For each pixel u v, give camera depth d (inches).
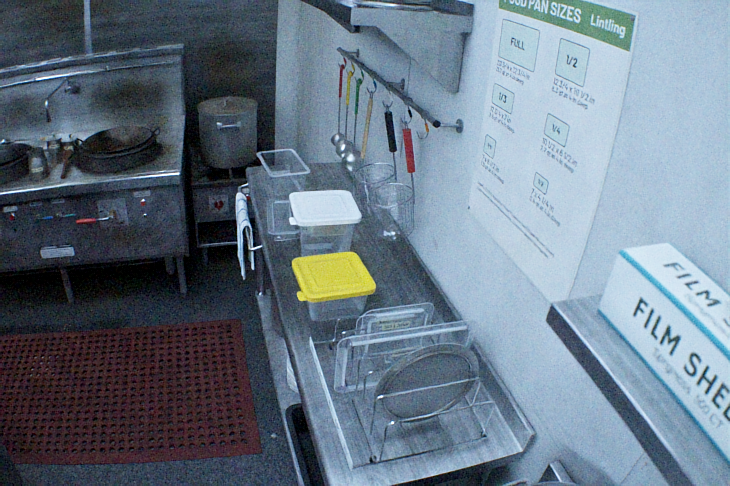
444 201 55.56
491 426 44.16
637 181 28.07
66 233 95.63
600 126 30.56
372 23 42.51
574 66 32.05
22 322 99.98
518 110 39.74
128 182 92.78
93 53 110.54
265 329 91.62
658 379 18.31
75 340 97.20
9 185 91.60
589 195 32.61
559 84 34.06
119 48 113.79
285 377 82.05
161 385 90.16
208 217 116.49
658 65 24.66
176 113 124.27
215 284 118.85
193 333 103.23
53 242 95.68
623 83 27.72
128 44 114.00
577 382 35.24
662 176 25.93
